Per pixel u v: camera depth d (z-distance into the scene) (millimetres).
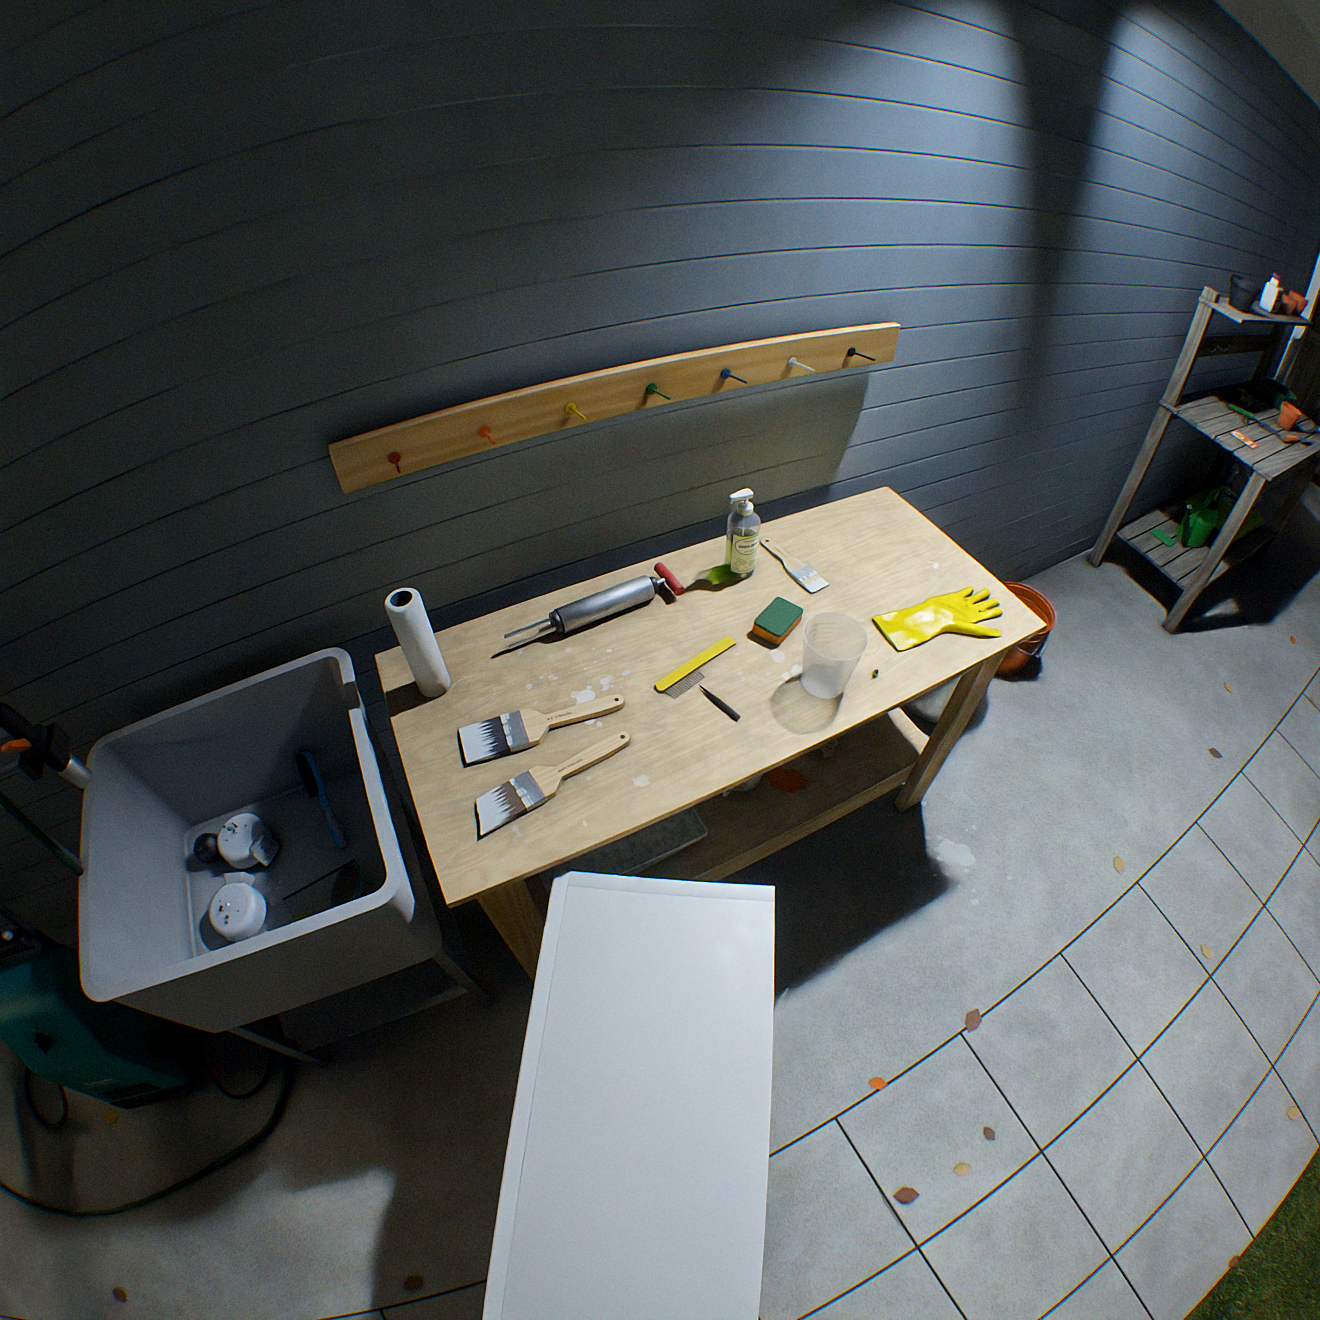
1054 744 2051
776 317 1219
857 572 1429
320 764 1357
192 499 930
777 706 1186
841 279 1214
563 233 931
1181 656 2313
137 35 426
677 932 949
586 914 968
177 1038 1338
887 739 1811
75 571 882
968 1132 1284
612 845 1592
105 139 507
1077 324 1627
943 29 859
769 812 1668
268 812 1321
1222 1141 1112
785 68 850
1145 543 2470
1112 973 1514
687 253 1045
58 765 725
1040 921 1644
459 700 1200
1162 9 871
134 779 1125
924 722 2130
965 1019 1482
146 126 530
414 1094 1376
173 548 964
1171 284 1690
